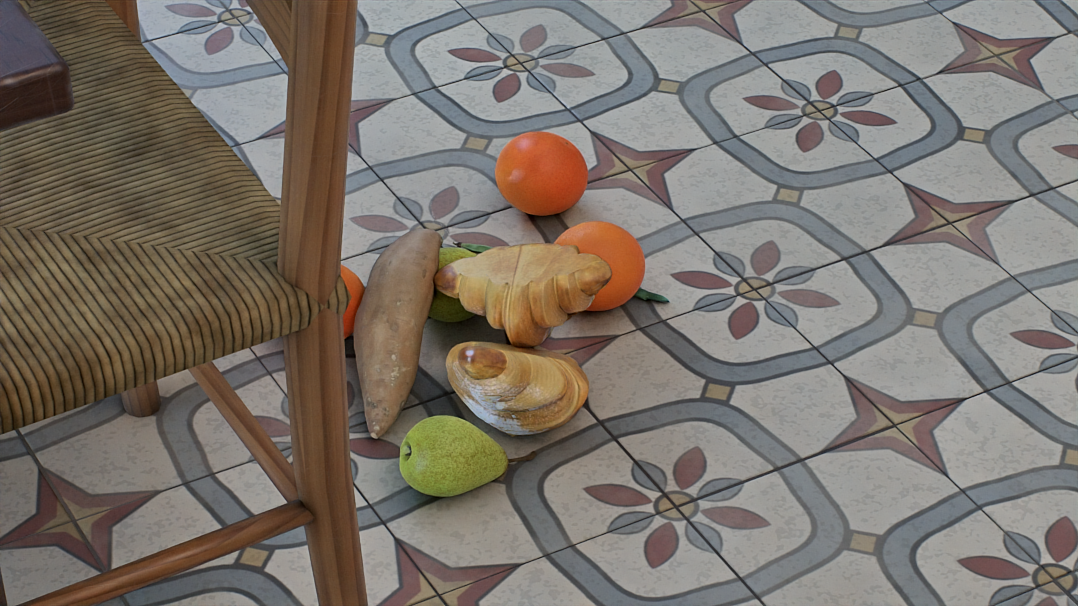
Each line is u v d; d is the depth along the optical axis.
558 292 1.945
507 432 1.941
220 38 2.380
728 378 2.006
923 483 1.914
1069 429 1.964
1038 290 2.098
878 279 2.107
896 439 1.952
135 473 1.911
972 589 1.827
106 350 1.376
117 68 1.586
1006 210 2.185
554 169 2.117
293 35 1.319
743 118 2.288
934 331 2.055
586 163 2.231
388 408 1.939
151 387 1.945
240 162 1.515
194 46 2.369
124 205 1.476
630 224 2.162
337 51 1.316
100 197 1.482
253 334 1.417
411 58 2.358
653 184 2.207
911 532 1.872
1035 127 2.283
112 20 1.633
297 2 1.303
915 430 1.960
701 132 2.270
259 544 1.853
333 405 1.491
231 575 1.828
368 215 2.167
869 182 2.214
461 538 1.861
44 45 1.052
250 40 2.378
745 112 2.296
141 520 1.871
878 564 1.845
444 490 1.863
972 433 1.959
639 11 2.426
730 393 1.992
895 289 2.097
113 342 1.379
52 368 1.363
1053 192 2.206
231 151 1.524
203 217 1.467
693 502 1.894
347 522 1.569
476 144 2.251
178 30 2.390
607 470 1.920
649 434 1.953
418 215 2.168
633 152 2.245
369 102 2.300
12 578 1.823
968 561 1.849
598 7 2.431
